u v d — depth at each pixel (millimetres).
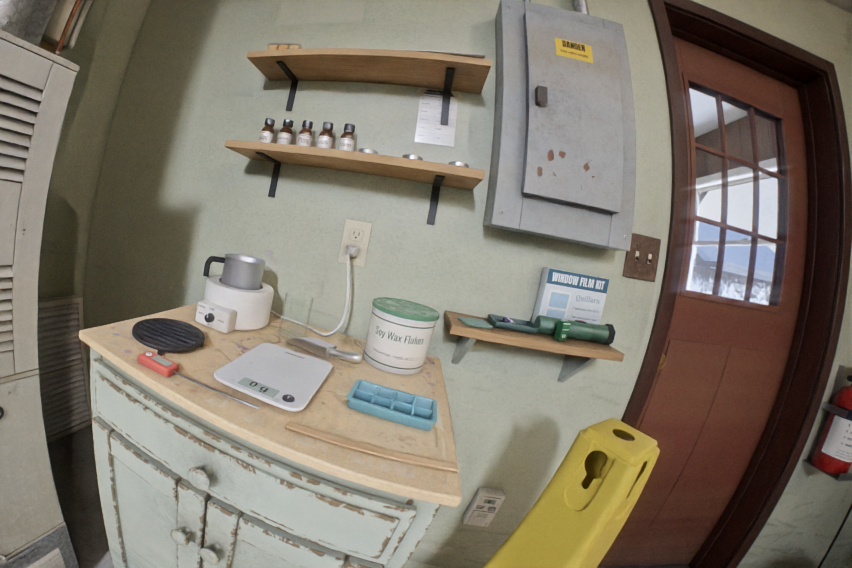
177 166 1031
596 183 503
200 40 1052
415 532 268
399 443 350
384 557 263
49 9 481
